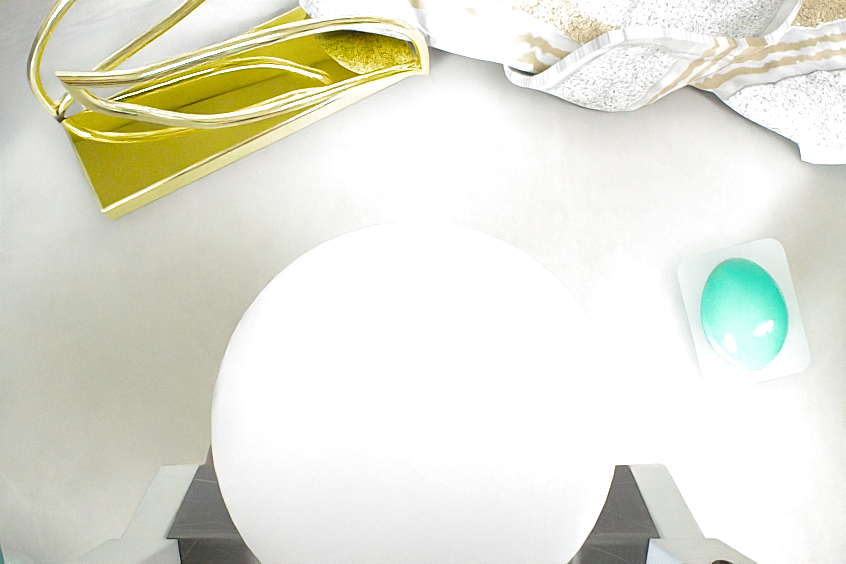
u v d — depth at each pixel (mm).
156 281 325
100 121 328
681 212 329
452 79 343
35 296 324
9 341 320
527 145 336
